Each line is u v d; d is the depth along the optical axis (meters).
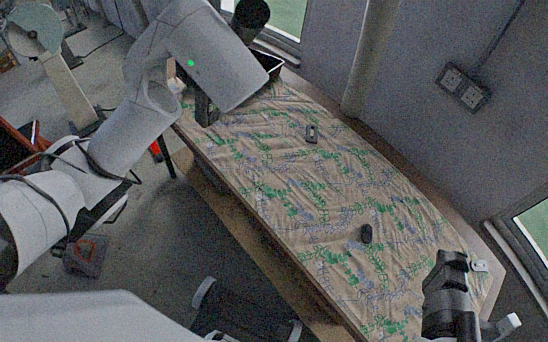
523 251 0.592
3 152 1.180
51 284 1.344
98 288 1.353
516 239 0.614
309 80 1.136
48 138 1.977
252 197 0.663
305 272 0.569
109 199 0.302
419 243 0.598
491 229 0.680
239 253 1.475
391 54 0.702
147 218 1.579
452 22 0.448
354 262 0.577
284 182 0.687
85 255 1.449
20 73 2.792
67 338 0.053
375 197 0.668
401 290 0.538
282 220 0.632
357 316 0.514
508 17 0.288
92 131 1.957
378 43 0.517
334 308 0.528
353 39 0.790
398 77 0.739
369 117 0.973
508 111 0.449
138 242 1.500
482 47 0.417
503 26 0.315
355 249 0.593
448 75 0.541
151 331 0.070
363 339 0.489
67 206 0.239
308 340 1.233
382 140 0.784
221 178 0.694
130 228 1.544
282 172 0.703
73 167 0.276
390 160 0.740
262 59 0.959
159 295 1.349
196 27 0.177
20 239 0.154
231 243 1.504
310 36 0.947
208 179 1.459
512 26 0.303
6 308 0.053
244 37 0.213
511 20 0.286
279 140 0.762
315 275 0.564
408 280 0.549
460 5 0.393
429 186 0.694
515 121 0.442
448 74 0.539
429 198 0.672
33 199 0.187
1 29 2.339
